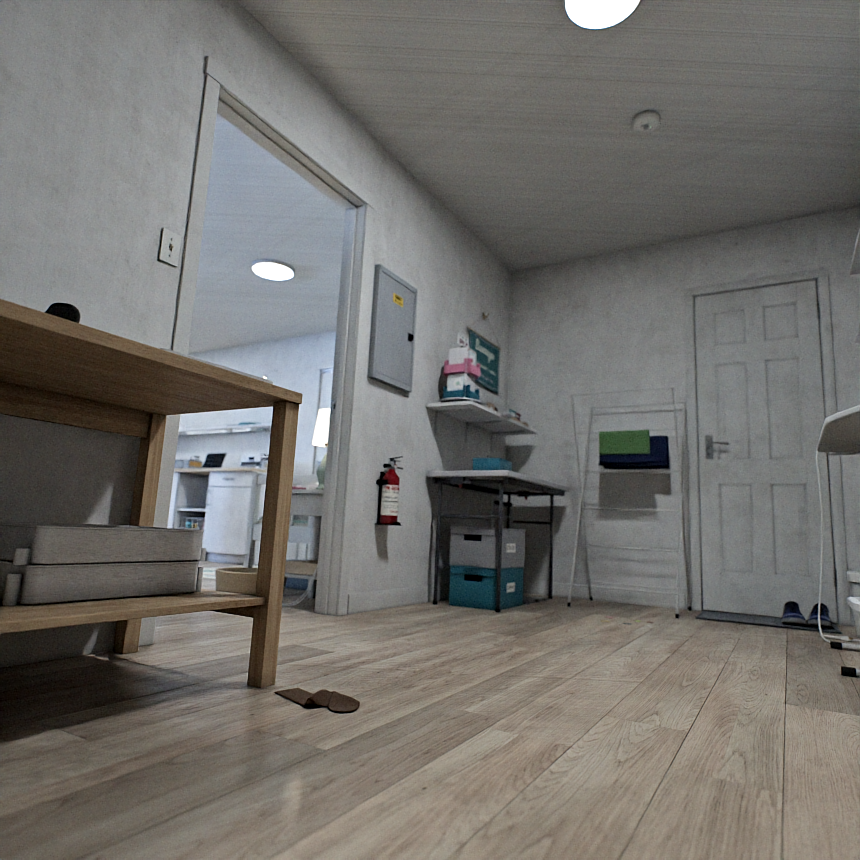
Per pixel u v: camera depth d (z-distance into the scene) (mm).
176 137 2114
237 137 3241
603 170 3374
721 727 1359
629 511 3974
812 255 3683
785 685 1803
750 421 3704
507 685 1640
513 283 4706
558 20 2406
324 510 2874
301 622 2512
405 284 3312
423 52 2601
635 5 2286
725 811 933
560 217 3894
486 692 1558
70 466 1751
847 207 3621
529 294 4619
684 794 988
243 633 2205
